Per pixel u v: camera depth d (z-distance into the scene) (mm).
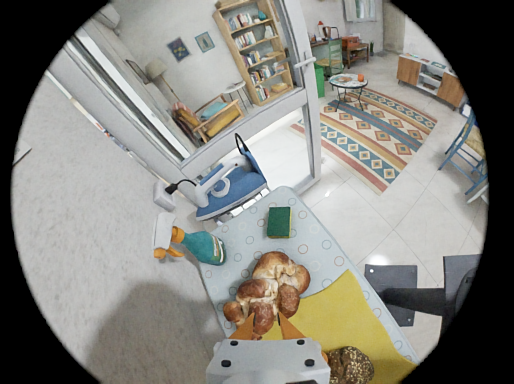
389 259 795
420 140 1050
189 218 642
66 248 134
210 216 490
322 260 309
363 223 1009
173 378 137
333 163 1382
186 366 176
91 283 146
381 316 192
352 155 1333
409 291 453
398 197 959
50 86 146
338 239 1037
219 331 330
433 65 810
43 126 134
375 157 1216
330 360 173
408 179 974
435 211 740
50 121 154
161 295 267
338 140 1491
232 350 72
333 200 1206
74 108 237
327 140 1548
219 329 336
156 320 211
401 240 809
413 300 385
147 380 104
